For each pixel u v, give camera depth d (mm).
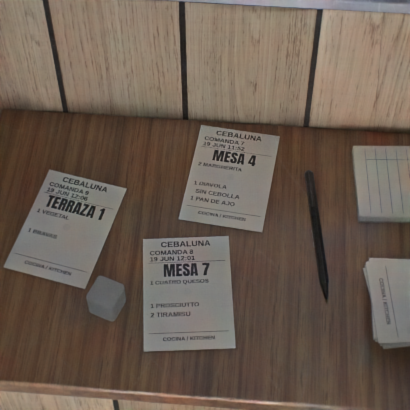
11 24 945
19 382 875
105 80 999
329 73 963
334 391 867
